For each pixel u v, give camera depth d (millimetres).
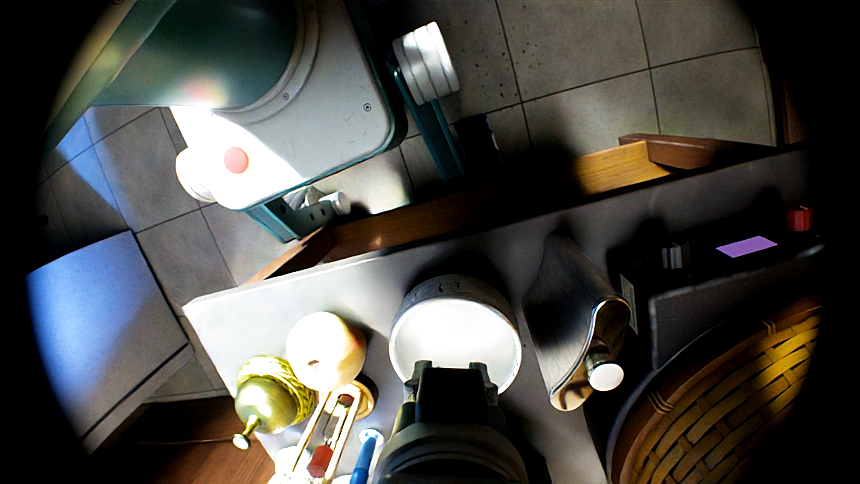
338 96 378
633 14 694
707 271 255
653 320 257
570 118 781
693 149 504
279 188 419
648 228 333
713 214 321
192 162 480
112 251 903
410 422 166
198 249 991
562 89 763
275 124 394
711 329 253
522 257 356
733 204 316
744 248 261
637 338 295
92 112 886
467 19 736
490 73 768
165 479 830
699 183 314
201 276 1020
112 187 956
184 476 831
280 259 605
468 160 698
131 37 84
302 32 348
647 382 274
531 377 402
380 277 380
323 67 369
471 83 779
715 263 260
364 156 408
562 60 743
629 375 293
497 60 758
